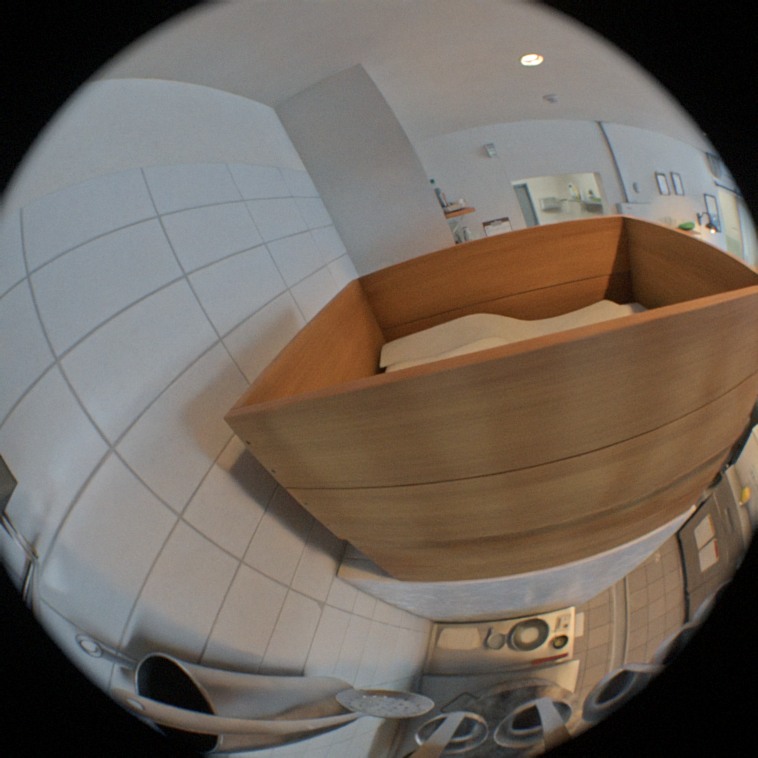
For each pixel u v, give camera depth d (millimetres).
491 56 331
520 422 120
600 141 927
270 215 456
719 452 86
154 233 224
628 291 300
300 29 164
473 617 594
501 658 502
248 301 377
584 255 301
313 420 150
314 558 367
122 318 189
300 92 464
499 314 401
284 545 324
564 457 127
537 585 298
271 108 494
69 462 111
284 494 359
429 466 152
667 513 153
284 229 495
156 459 204
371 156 590
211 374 296
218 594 202
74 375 133
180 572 177
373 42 276
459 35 230
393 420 137
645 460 113
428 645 650
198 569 198
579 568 244
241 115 372
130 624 88
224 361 319
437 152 1487
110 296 175
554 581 284
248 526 284
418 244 724
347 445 156
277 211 480
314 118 527
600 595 772
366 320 417
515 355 102
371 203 678
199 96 238
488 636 616
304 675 225
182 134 234
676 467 108
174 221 252
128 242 190
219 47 127
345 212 706
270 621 242
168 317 247
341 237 755
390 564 289
